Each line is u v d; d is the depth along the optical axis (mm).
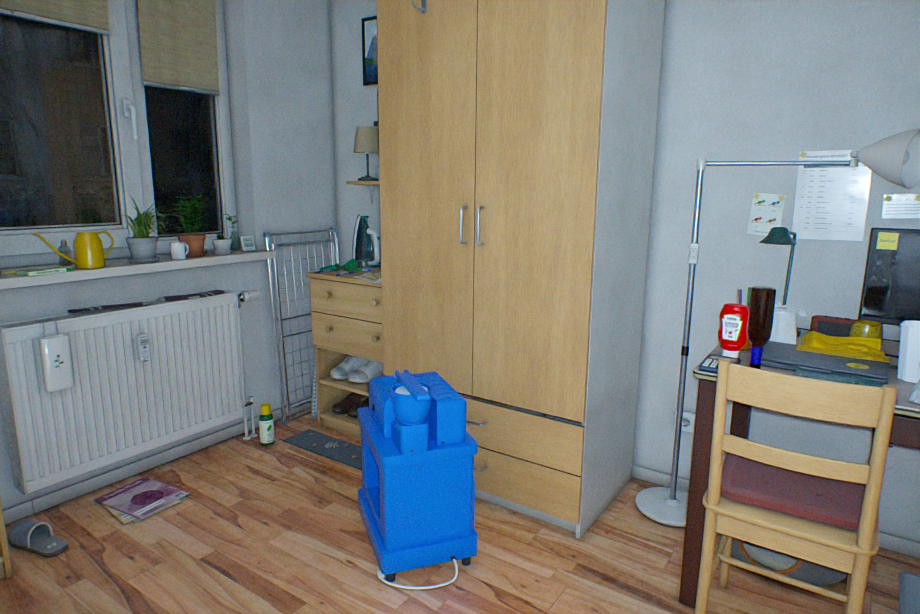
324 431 3004
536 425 2116
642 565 1966
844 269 2017
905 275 1784
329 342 2901
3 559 1858
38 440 2113
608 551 2039
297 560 1975
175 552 2012
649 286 2402
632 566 1960
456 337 2254
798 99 2015
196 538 2092
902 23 1831
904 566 1973
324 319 2895
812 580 1840
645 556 2013
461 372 2267
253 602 1775
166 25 2560
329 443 2846
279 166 2980
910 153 1819
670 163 2281
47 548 2000
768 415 2225
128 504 2285
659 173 2310
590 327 1958
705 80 2167
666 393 2431
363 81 3056
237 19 2744
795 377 1289
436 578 1891
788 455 1339
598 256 1938
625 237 2130
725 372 1387
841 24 1917
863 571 1316
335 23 3120
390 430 1903
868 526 1296
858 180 1955
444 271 2237
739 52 2092
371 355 2752
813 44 1967
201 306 2570
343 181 3265
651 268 2386
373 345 2735
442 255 2231
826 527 1390
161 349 2446
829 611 1760
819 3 1941
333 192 3297
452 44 2064
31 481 2107
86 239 2201
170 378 2496
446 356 2296
